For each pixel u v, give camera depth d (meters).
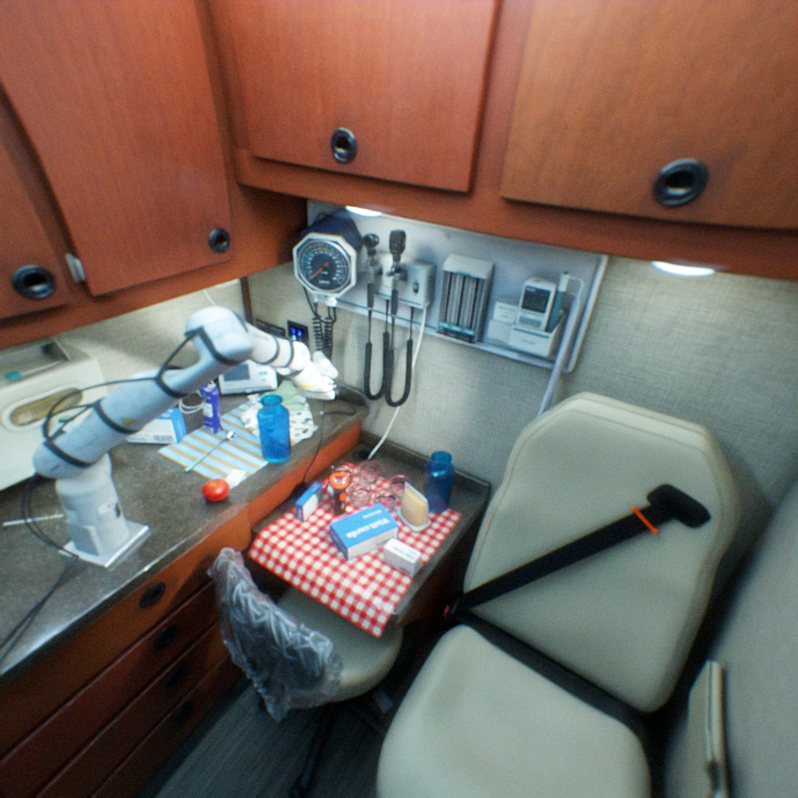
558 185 0.888
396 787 1.272
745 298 1.073
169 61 1.070
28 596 1.146
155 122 1.078
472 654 1.492
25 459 1.328
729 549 1.344
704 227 0.829
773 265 0.810
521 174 0.911
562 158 0.867
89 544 1.190
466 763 1.293
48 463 1.038
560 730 1.368
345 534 1.446
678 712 1.439
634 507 1.217
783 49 0.713
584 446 1.234
